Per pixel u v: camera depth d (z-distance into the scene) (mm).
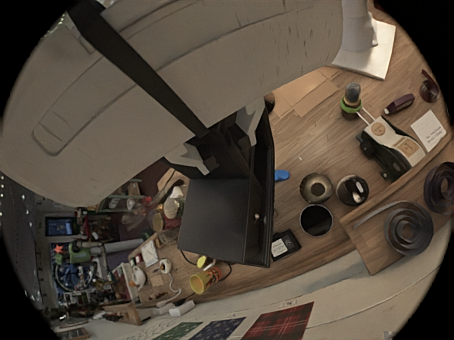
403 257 151
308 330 150
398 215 165
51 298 3142
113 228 3957
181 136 79
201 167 117
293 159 530
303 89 522
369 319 104
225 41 53
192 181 217
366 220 193
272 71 72
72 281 6386
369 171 387
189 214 200
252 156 199
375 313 105
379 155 349
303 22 56
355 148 415
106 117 55
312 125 500
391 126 308
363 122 403
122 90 52
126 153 71
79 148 57
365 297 142
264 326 212
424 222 130
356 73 412
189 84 61
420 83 277
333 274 300
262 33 55
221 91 70
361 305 134
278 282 445
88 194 75
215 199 193
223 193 192
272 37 58
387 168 345
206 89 66
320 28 60
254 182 211
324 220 444
